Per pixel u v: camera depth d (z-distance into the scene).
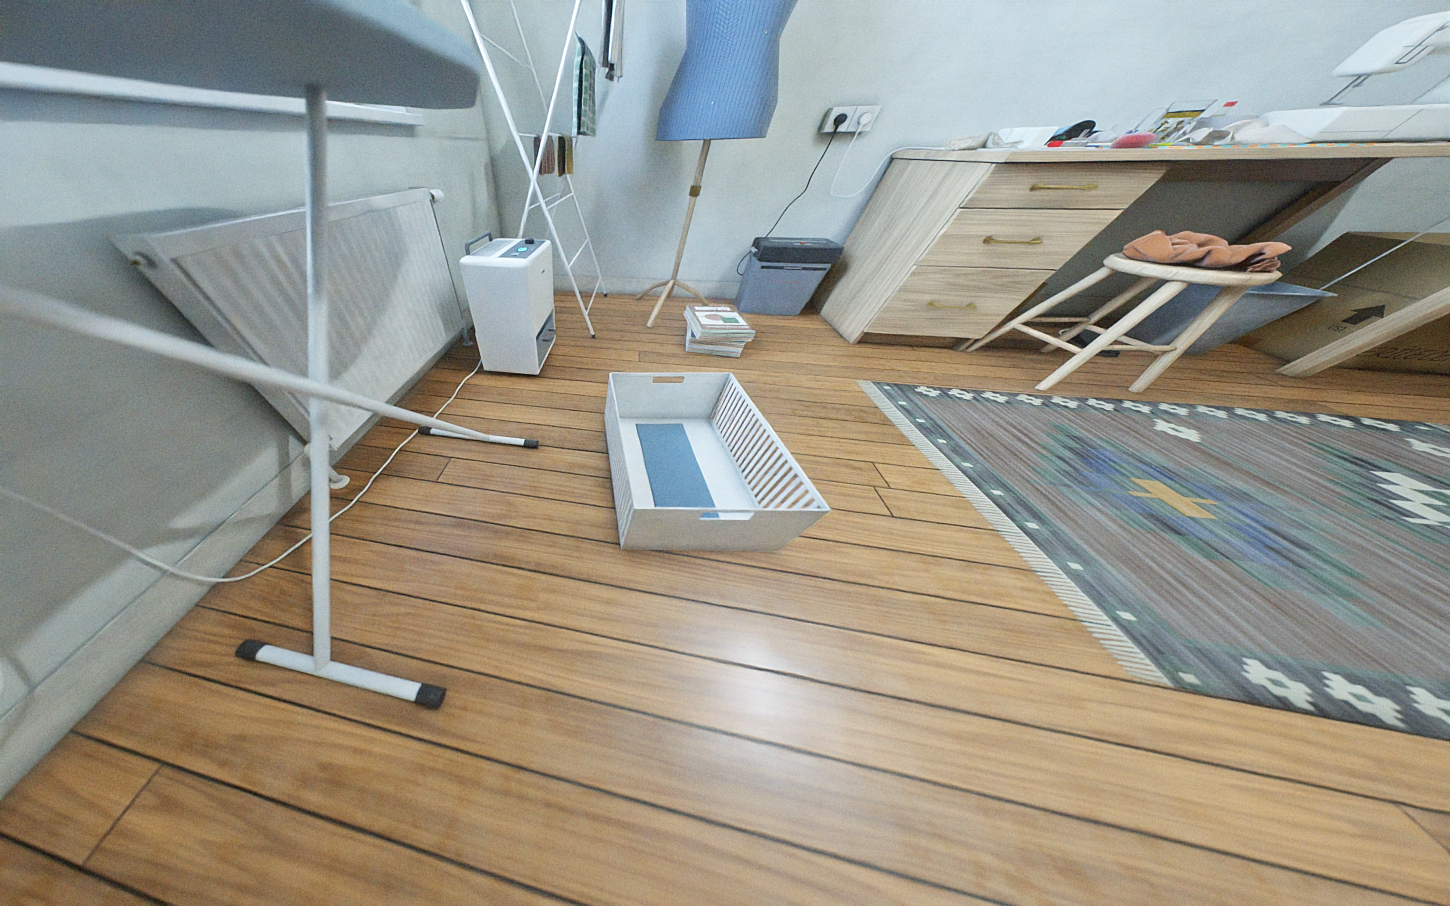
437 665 0.568
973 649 0.574
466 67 0.352
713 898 0.388
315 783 0.464
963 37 1.124
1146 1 1.017
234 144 0.614
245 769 0.475
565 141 1.205
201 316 0.546
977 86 1.195
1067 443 0.956
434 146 1.188
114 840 0.428
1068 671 0.549
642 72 1.321
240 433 0.693
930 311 1.282
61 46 0.250
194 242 0.502
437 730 0.504
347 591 0.667
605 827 0.430
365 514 0.809
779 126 1.363
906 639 0.590
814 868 0.403
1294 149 0.824
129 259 0.483
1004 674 0.546
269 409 0.745
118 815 0.444
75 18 0.201
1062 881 0.393
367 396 0.903
